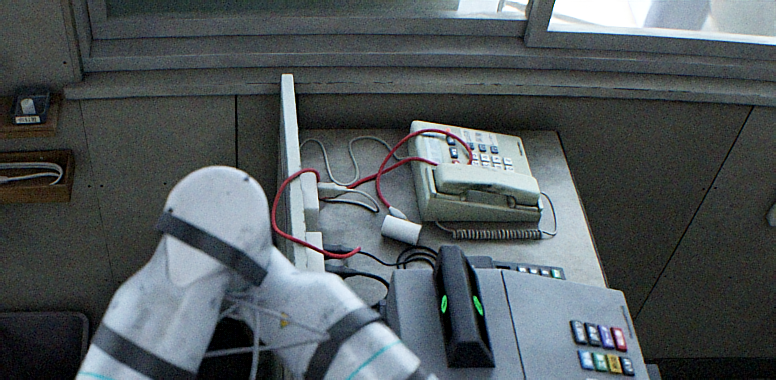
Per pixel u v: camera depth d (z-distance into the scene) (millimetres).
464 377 1080
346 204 1474
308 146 1553
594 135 1595
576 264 1390
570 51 1487
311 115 1579
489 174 1390
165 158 1673
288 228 1358
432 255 1404
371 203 1474
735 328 2108
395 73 1502
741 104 1507
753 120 1537
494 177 1388
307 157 1538
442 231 1436
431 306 1139
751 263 1891
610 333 1147
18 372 2230
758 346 2173
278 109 1564
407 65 1512
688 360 2225
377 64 1512
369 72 1505
